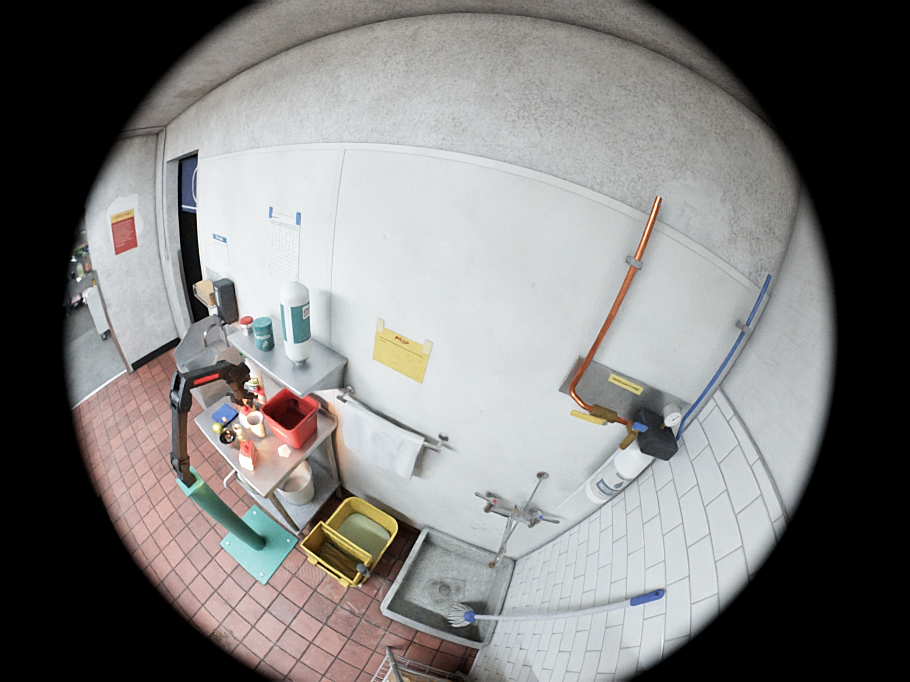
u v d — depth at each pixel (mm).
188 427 1481
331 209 689
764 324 349
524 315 626
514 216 538
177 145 890
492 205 544
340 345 910
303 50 464
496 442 835
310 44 449
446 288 671
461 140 502
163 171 1082
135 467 925
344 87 509
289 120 603
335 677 505
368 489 1388
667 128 322
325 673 509
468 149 507
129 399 1301
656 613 257
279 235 808
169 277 1629
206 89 580
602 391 620
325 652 633
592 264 517
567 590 636
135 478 863
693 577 246
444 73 431
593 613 403
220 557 856
